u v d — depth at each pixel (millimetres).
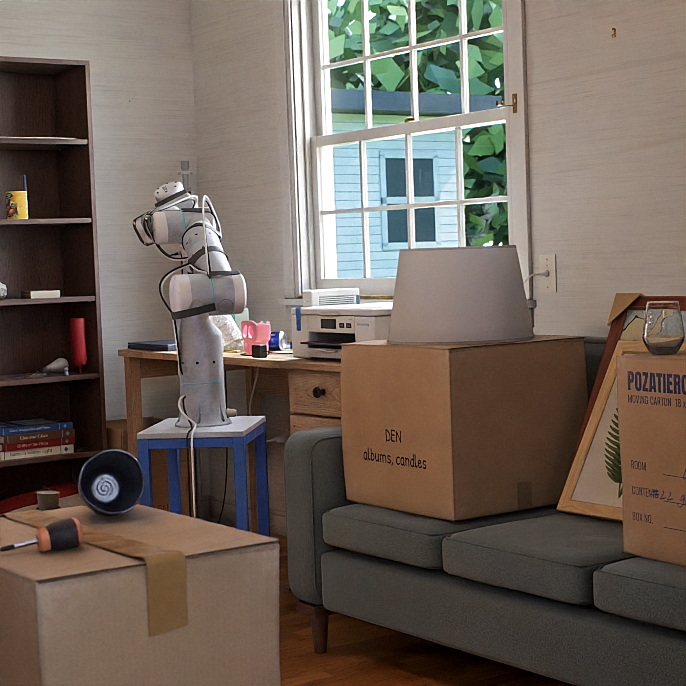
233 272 4144
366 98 5263
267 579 1694
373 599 3697
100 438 5541
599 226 4239
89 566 1587
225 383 5718
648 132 4064
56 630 1542
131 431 5419
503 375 3607
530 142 4451
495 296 3663
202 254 4225
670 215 4018
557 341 3709
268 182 5653
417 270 3697
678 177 3986
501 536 3352
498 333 3653
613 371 3664
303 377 4473
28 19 5644
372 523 3675
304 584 3918
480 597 3358
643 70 4064
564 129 4329
